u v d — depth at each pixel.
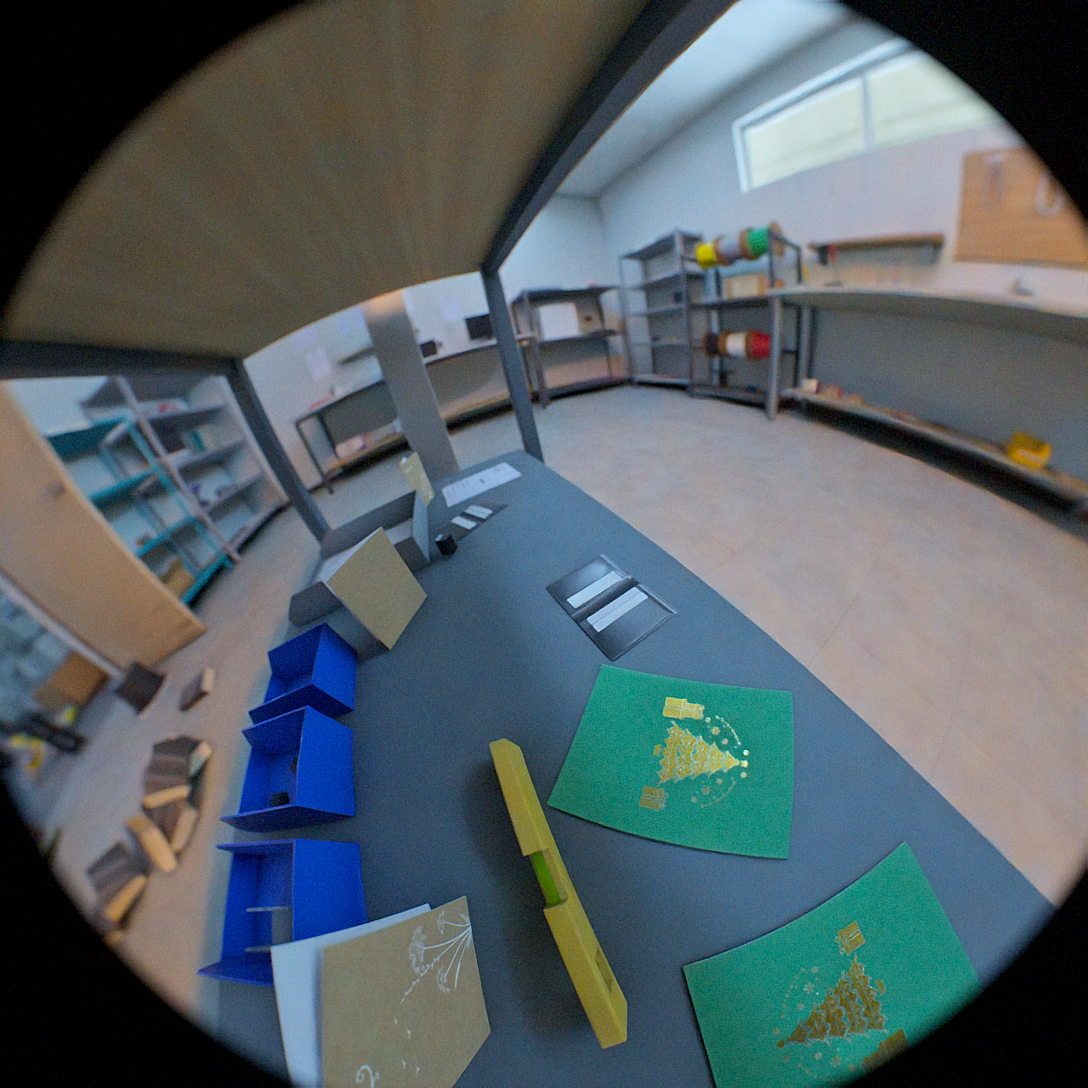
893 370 0.879
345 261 0.278
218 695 0.450
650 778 0.174
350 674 0.287
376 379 1.751
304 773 0.137
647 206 1.546
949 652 0.246
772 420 1.440
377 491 1.637
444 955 0.057
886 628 0.348
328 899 0.071
